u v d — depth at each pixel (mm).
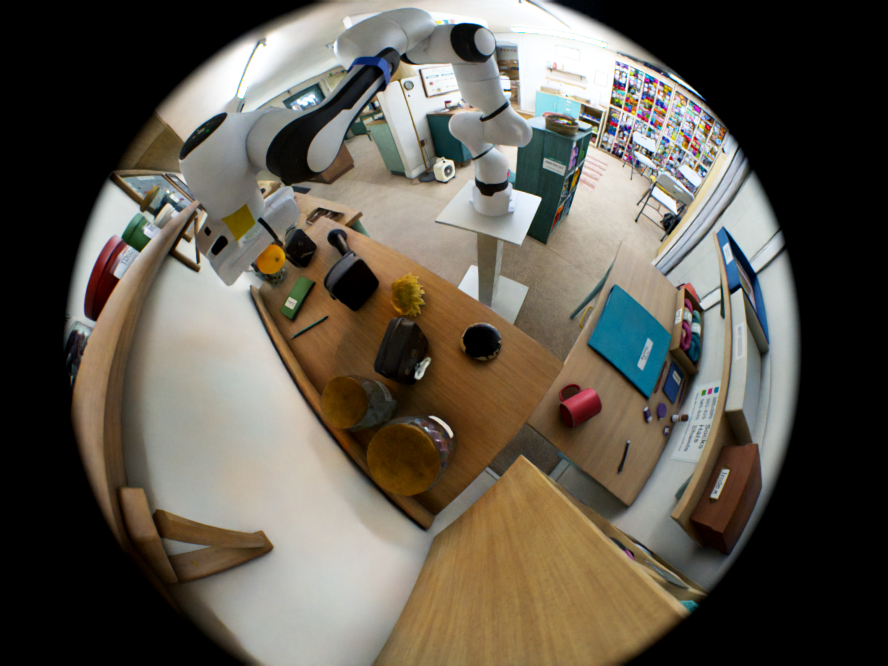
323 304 540
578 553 68
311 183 2844
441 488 362
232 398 233
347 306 470
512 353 406
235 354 315
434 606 103
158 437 73
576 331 1272
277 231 288
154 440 66
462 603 90
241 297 517
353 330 494
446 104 1299
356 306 491
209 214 132
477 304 448
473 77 184
